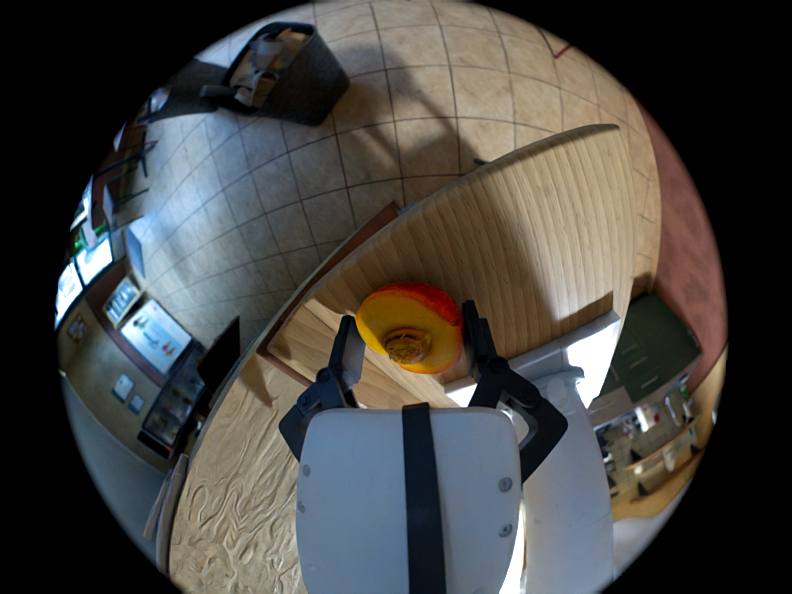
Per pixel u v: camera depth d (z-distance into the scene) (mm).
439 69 354
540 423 66
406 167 748
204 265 1237
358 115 567
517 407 78
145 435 999
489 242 97
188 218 901
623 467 573
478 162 618
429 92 458
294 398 124
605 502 57
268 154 682
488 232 93
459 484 51
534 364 147
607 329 105
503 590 213
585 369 146
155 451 1033
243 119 491
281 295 1419
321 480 61
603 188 52
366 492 55
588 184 56
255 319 1675
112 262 798
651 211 403
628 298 93
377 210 923
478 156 652
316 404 103
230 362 1668
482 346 87
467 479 51
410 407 76
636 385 616
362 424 75
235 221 970
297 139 641
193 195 776
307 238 1066
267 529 62
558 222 78
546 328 134
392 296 96
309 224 1000
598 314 113
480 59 262
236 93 201
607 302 103
